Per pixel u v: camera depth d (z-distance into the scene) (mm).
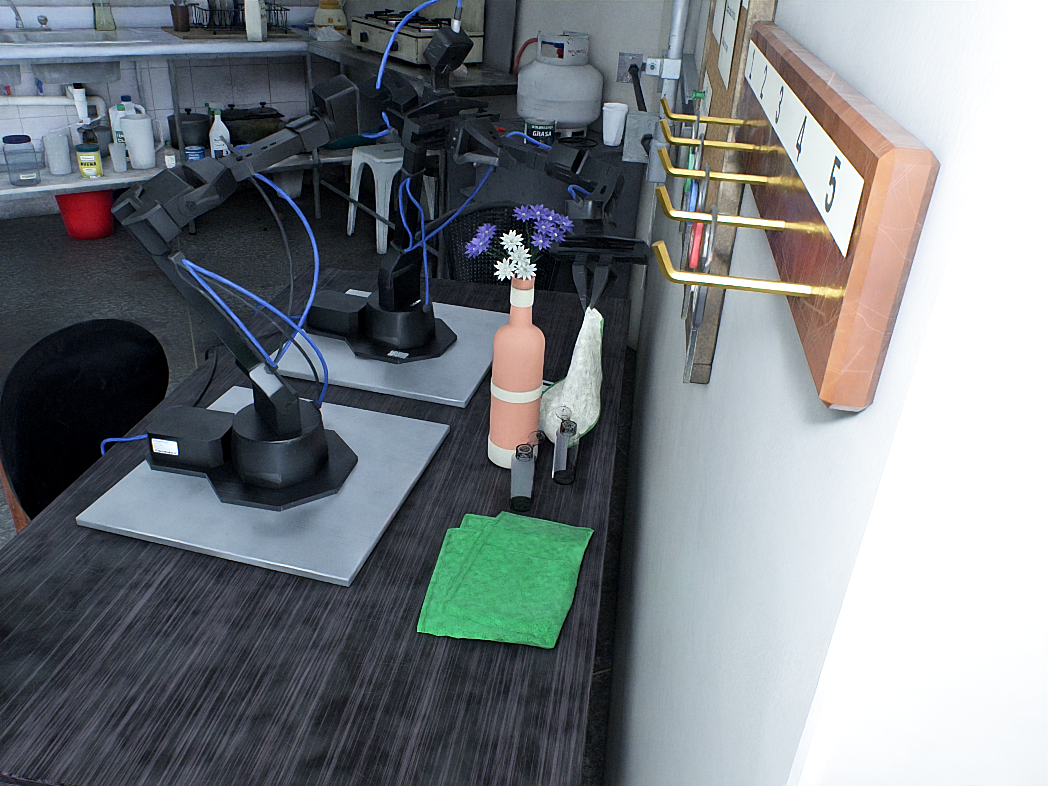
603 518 1202
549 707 904
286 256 4065
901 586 219
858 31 293
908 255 205
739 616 386
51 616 978
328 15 4543
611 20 3068
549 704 908
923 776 249
